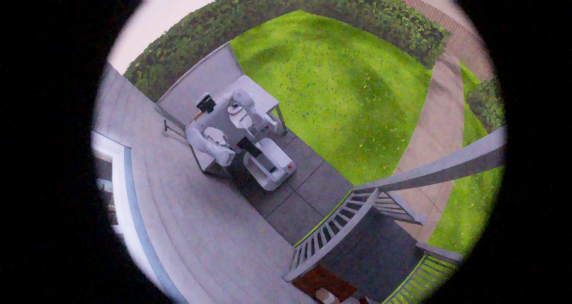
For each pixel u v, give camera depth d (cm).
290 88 269.4
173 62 288.5
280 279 76.9
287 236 170.1
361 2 289.0
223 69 158.6
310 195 193.3
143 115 80.9
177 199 68.8
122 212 24.6
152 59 225.9
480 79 276.6
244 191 201.1
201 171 137.1
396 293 91.4
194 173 118.6
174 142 118.5
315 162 212.3
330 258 150.4
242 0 308.7
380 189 106.8
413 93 252.4
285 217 182.3
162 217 45.6
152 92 282.4
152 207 43.0
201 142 80.0
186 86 131.1
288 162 177.0
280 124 221.5
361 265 138.4
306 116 238.9
